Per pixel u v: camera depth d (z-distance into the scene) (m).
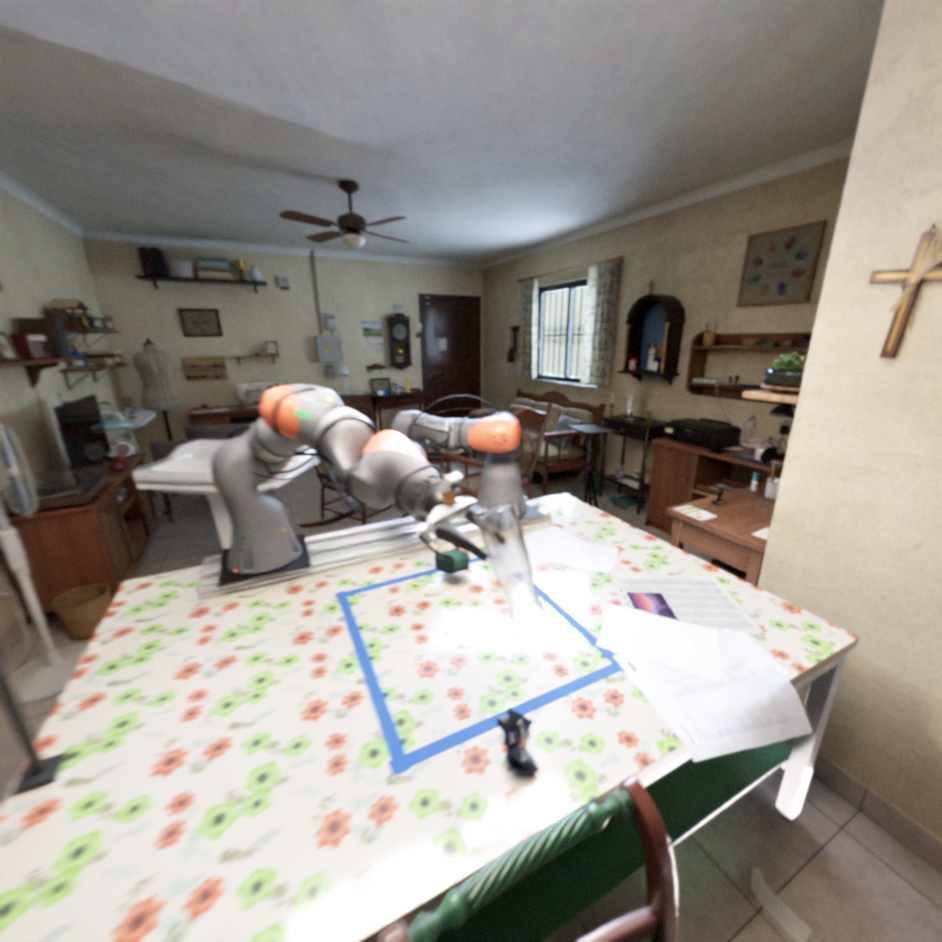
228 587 1.391
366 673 1.051
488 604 1.323
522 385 5.667
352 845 0.694
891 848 1.294
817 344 1.322
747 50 1.619
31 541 2.197
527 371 5.317
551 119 2.117
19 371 2.680
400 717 0.928
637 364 3.885
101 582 2.385
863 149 1.164
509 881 0.548
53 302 3.154
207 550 3.170
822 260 2.577
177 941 0.584
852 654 1.358
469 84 1.823
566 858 1.074
